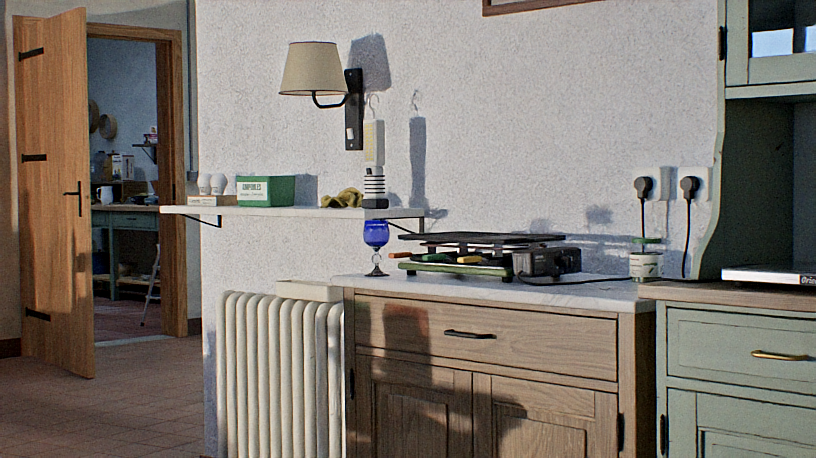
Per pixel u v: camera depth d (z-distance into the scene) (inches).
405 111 140.14
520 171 127.69
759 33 99.58
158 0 320.12
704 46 110.94
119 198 454.18
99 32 307.79
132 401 234.73
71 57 261.97
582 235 122.02
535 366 103.90
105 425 212.51
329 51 139.32
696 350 90.59
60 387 251.47
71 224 266.14
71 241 266.55
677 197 111.77
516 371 105.67
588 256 121.58
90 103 468.89
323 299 145.62
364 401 120.45
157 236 437.11
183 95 326.21
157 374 266.05
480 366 108.79
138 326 351.35
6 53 291.20
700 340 90.30
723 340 88.88
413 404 115.51
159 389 247.41
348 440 122.49
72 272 266.72
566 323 101.22
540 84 125.23
